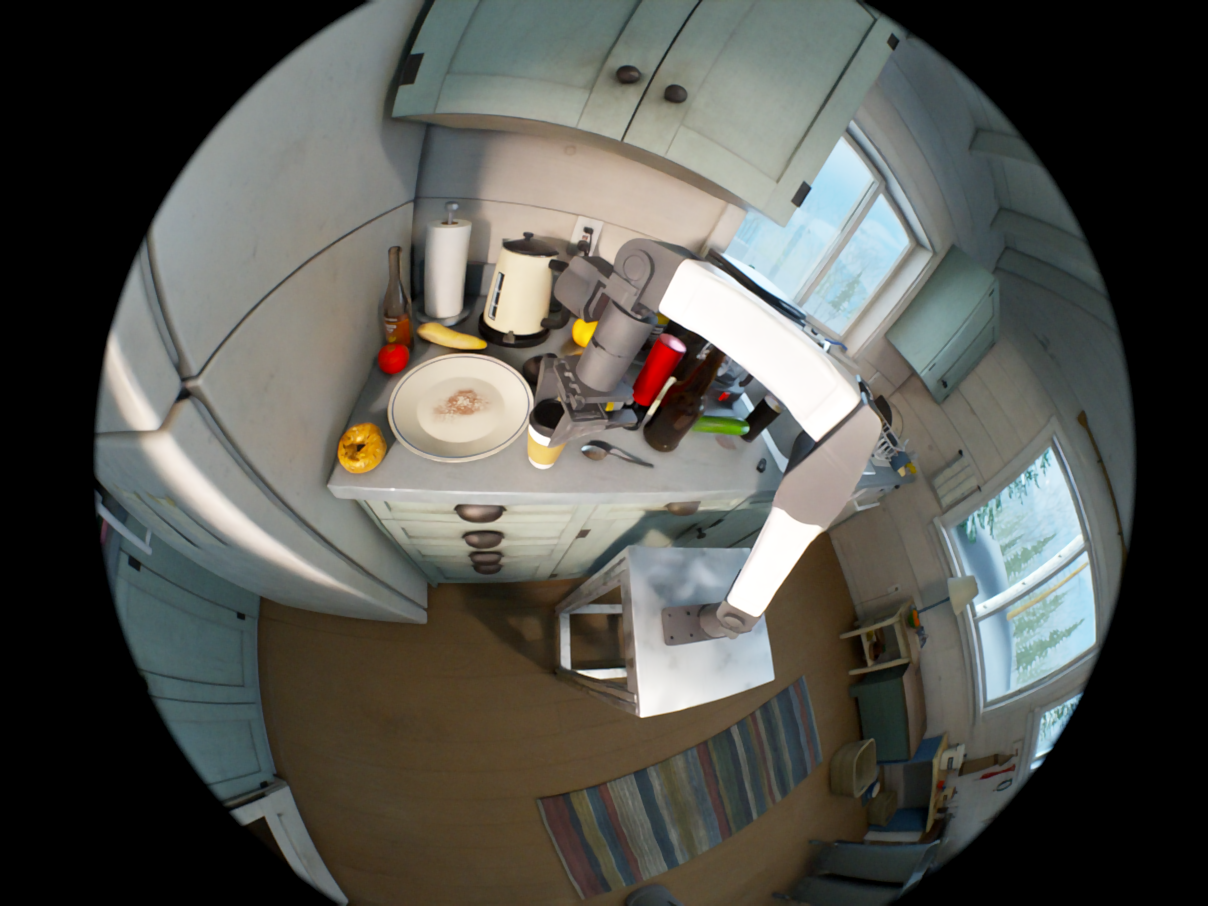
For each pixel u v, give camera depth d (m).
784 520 0.262
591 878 0.360
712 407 0.751
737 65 0.135
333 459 0.352
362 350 0.415
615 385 0.357
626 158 0.473
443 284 0.513
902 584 1.393
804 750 0.958
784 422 1.100
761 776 0.841
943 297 0.688
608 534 0.788
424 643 0.872
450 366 0.503
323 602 0.484
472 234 0.565
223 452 0.107
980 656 0.604
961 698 0.574
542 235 0.621
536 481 0.452
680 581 0.521
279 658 0.490
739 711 1.080
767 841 0.531
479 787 0.584
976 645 0.666
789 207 0.365
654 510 0.684
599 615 1.206
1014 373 0.596
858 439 0.173
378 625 0.825
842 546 1.961
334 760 0.366
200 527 0.106
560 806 0.620
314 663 0.584
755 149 0.277
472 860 0.304
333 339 0.302
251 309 0.112
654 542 0.948
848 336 1.199
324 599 0.446
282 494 0.212
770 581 0.320
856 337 1.154
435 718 0.709
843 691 1.261
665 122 0.242
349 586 0.372
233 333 0.097
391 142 0.202
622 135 0.259
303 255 0.164
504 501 0.441
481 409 0.484
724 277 0.215
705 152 0.287
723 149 0.280
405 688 0.731
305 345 0.232
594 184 0.525
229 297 0.074
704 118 0.236
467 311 0.626
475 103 0.167
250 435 0.149
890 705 0.927
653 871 0.417
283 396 0.204
